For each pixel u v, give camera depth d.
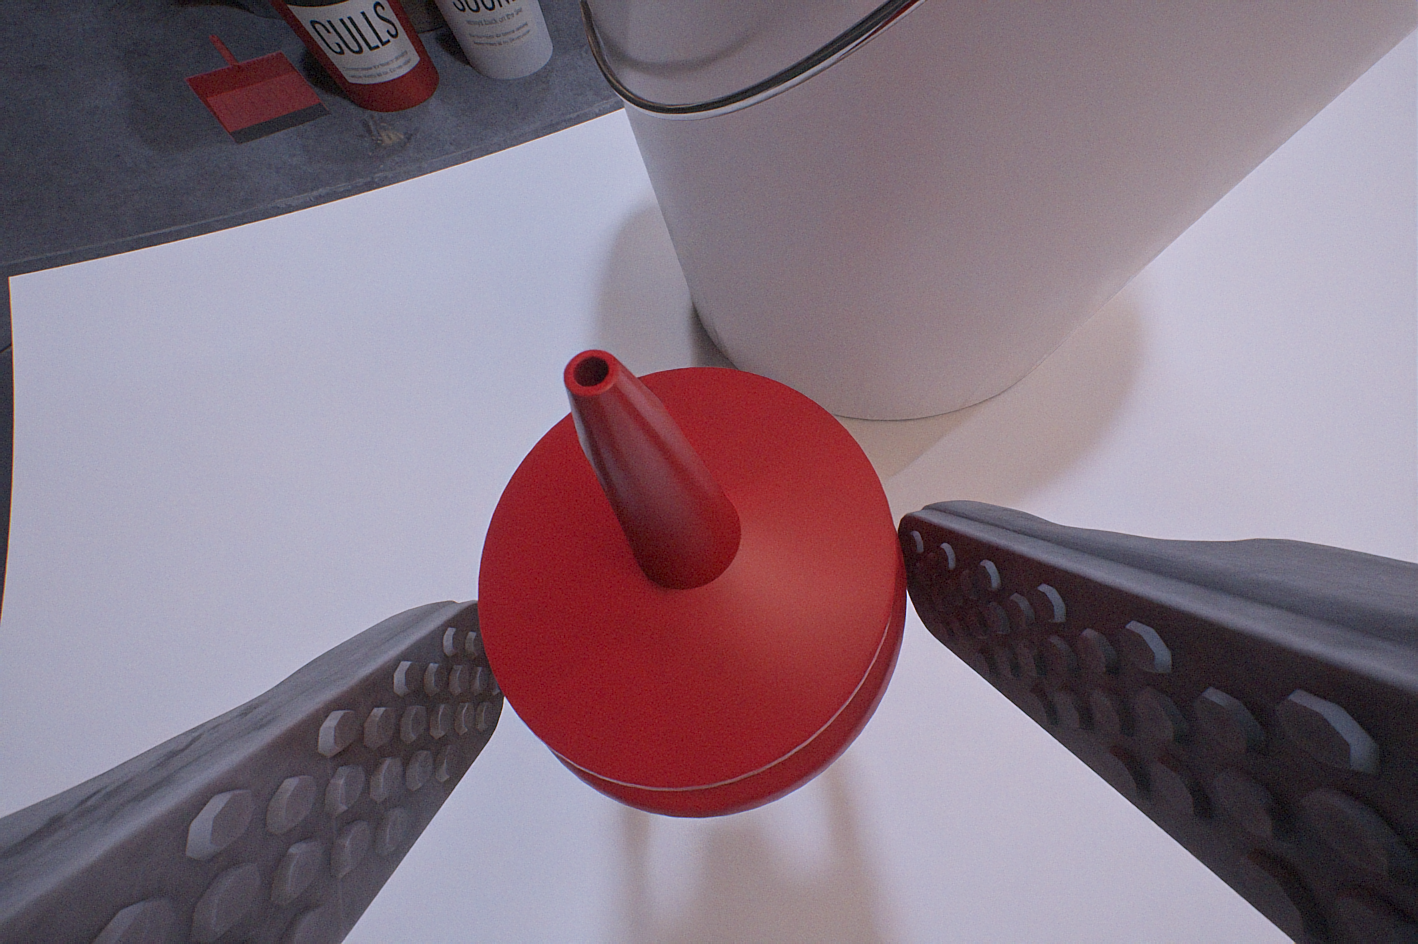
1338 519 0.229
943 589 0.064
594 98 1.652
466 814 0.201
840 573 0.054
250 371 0.289
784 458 0.060
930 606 0.067
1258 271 0.280
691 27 0.118
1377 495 0.232
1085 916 0.181
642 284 0.303
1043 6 0.094
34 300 0.312
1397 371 0.254
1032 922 0.181
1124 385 0.258
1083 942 0.179
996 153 0.117
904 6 0.077
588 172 0.343
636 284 0.303
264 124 1.622
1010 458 0.246
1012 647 0.051
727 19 0.111
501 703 0.069
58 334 0.302
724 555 0.052
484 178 0.345
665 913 0.186
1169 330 0.270
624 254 0.313
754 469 0.059
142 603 0.241
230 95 1.677
